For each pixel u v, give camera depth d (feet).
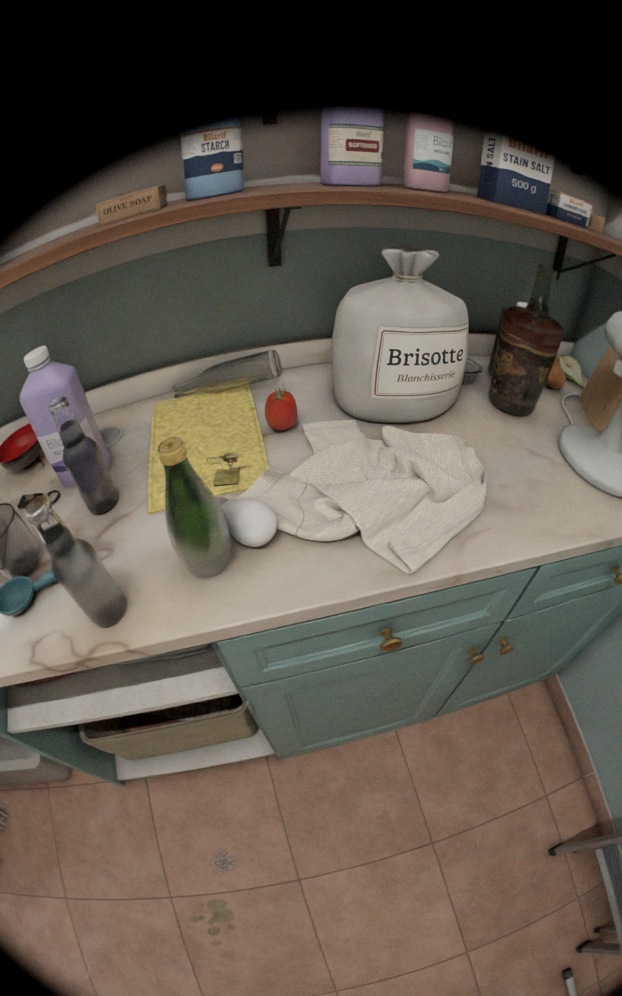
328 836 3.757
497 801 3.913
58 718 2.280
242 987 2.825
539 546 1.854
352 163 1.187
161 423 2.281
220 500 1.842
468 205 1.257
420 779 4.064
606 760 3.583
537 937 3.056
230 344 2.374
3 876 3.076
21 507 1.965
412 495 1.856
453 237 1.980
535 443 2.261
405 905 3.370
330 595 1.701
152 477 2.032
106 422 2.348
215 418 2.284
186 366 2.365
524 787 3.975
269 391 2.451
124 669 2.483
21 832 3.433
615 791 3.430
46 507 1.100
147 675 2.470
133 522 1.895
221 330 2.269
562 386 2.580
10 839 3.355
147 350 2.211
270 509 1.724
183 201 1.255
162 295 1.931
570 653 3.715
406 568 1.758
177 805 3.850
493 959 2.972
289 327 2.384
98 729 3.455
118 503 1.962
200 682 2.462
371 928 3.243
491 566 1.794
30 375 1.444
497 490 2.031
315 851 3.673
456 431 2.269
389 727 3.884
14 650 1.529
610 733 3.506
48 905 3.017
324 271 2.089
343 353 1.973
